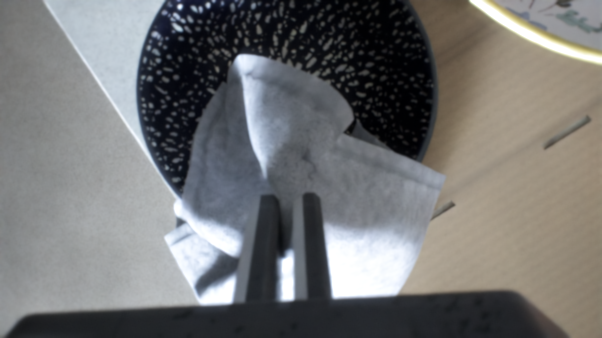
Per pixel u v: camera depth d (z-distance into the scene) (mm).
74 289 1042
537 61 275
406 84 229
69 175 1021
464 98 276
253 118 156
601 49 189
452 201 283
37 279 1039
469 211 282
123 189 1025
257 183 226
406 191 200
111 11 274
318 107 135
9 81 1004
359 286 230
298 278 96
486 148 279
